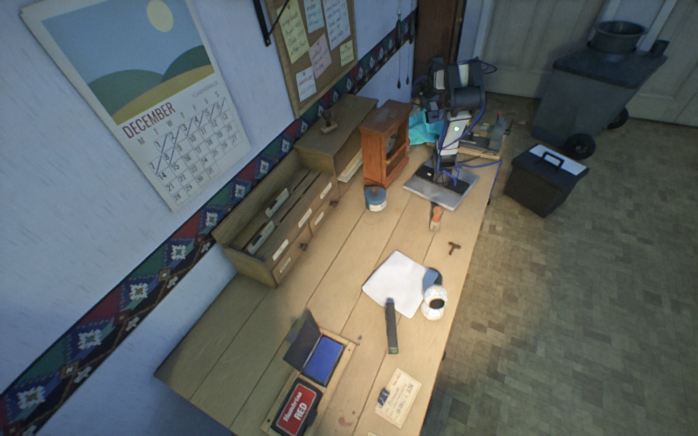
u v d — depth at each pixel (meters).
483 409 1.298
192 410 0.966
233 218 0.850
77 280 0.563
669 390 1.293
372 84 1.471
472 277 1.709
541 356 1.416
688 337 1.423
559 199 1.869
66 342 0.577
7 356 0.501
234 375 0.759
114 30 0.500
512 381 1.358
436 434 1.254
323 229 1.048
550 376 1.360
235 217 0.856
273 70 0.853
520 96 2.937
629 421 1.236
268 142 0.922
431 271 0.898
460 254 0.940
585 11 2.306
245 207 0.882
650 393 1.292
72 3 0.446
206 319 0.863
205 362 0.785
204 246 0.813
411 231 1.014
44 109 0.456
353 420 0.677
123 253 0.623
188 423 0.967
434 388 1.363
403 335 0.792
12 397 0.522
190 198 0.719
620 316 1.509
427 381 0.717
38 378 0.552
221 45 0.686
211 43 0.663
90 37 0.476
